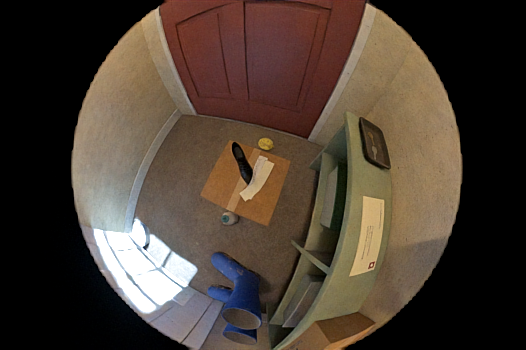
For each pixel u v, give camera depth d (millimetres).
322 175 487
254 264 511
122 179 415
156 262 402
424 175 109
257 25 227
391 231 181
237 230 581
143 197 587
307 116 628
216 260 454
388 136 282
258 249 547
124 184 436
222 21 201
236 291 277
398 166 223
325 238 388
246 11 160
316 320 98
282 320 218
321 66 339
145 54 207
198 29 215
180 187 647
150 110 539
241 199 642
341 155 504
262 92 570
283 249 550
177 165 702
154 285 203
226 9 135
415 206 123
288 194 667
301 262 352
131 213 489
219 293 366
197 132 810
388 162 241
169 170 685
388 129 281
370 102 364
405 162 192
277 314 239
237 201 637
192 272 447
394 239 155
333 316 95
